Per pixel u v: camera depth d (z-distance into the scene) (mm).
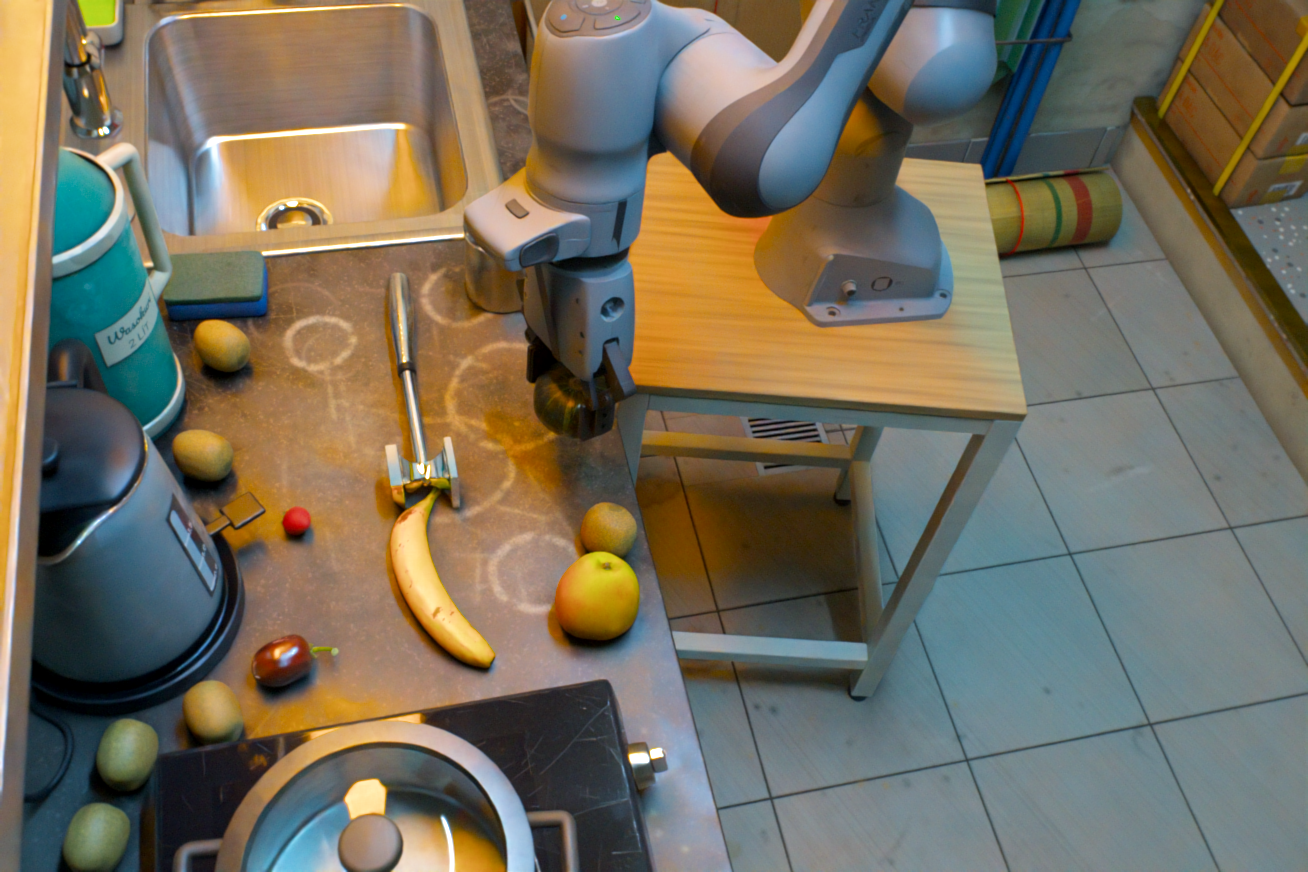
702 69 870
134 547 873
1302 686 2007
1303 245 2345
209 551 984
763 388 1317
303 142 1605
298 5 1491
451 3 1520
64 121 1341
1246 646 2040
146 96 1379
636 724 1012
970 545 2103
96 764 951
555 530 1110
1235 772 1910
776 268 1383
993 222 2391
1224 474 2242
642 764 938
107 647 921
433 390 1186
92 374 964
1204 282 2447
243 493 1101
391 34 1543
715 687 1909
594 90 840
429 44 1532
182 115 1535
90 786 942
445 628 1016
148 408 1086
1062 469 2215
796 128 839
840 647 1818
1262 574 2126
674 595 1994
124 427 867
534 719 937
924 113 1105
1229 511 2196
